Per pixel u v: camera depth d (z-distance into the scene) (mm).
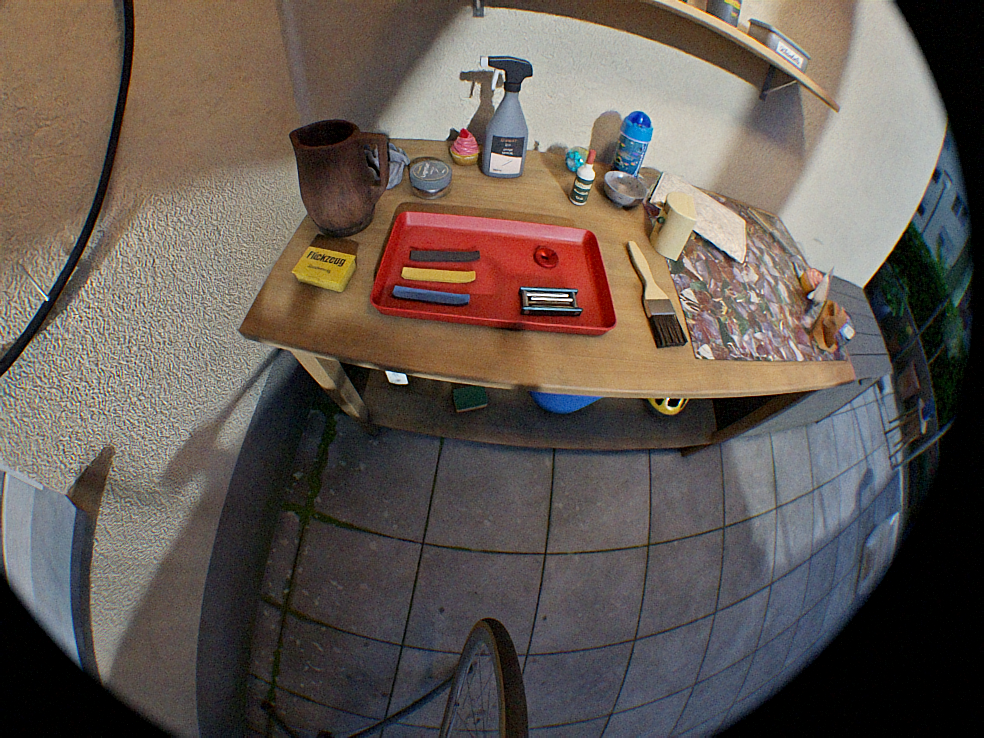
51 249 206
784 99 431
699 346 401
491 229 546
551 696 373
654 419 864
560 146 757
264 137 670
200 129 464
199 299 544
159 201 408
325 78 698
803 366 350
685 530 734
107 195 296
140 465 350
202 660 237
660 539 736
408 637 585
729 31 298
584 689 369
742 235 532
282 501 867
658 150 691
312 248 496
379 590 697
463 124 761
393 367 403
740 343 397
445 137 798
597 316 441
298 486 910
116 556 208
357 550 785
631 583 648
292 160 815
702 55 465
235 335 671
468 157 672
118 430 317
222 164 552
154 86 324
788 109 443
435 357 408
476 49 607
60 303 227
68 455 198
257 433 759
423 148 749
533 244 534
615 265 510
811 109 398
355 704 358
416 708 338
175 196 444
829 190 525
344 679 438
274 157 730
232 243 632
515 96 535
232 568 535
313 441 1022
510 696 131
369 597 677
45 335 196
